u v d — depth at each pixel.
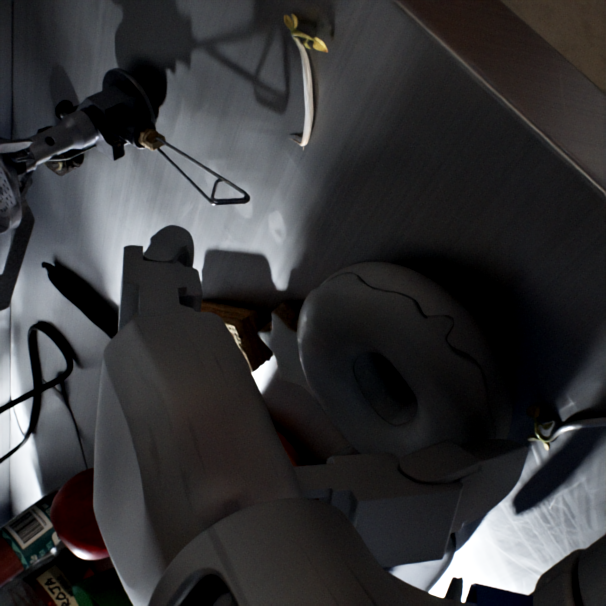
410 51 0.258
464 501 0.256
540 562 0.345
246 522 0.188
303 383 0.386
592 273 0.252
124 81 0.366
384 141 0.285
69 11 0.386
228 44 0.317
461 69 0.248
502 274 0.278
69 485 0.668
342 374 0.326
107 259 0.497
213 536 0.188
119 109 0.358
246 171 0.351
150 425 0.216
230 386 0.225
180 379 0.222
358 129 0.291
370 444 0.329
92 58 0.392
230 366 0.232
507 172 0.255
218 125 0.349
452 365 0.277
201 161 0.372
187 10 0.324
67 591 0.941
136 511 0.220
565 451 0.300
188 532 0.198
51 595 0.931
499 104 0.245
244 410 0.221
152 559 0.210
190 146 0.372
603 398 0.274
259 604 0.169
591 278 0.253
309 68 0.290
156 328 0.240
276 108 0.317
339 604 0.167
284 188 0.339
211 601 0.205
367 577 0.178
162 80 0.361
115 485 0.238
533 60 0.256
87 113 0.359
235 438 0.213
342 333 0.302
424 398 0.288
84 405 0.675
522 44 0.259
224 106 0.339
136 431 0.220
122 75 0.365
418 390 0.287
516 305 0.281
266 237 0.366
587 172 0.237
